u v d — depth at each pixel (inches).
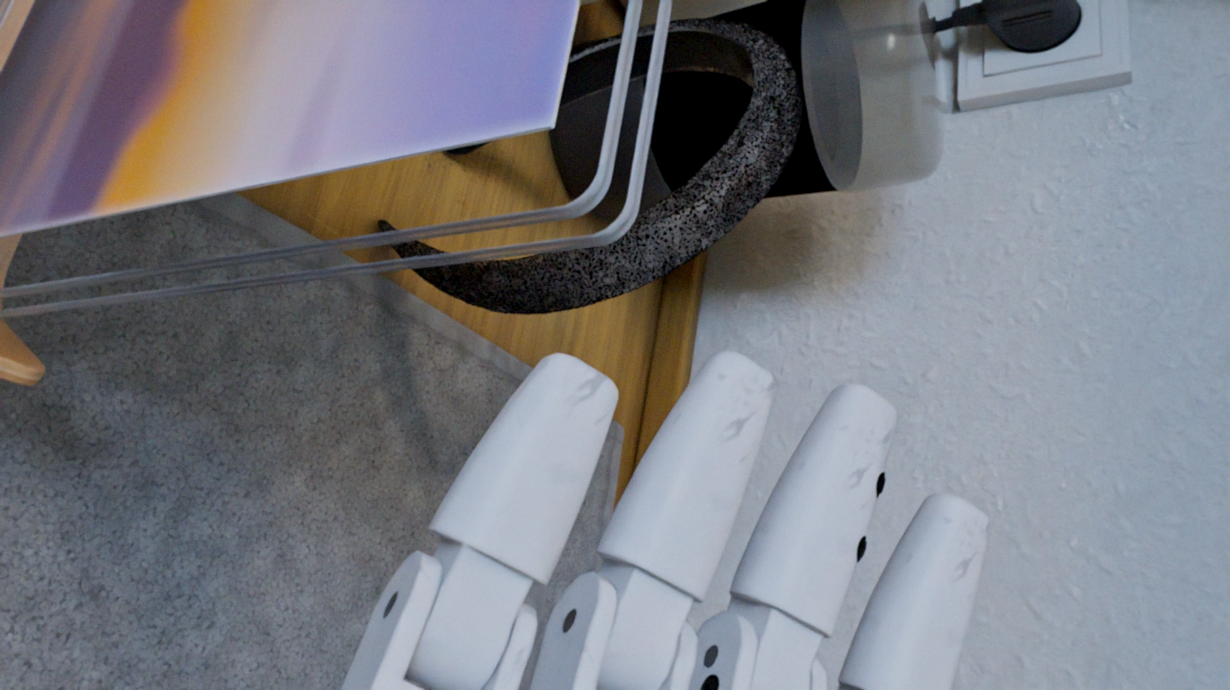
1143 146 17.22
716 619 4.61
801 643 4.50
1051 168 17.90
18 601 8.47
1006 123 18.76
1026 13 18.05
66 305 6.09
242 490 10.62
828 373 18.34
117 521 9.32
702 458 4.27
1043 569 15.09
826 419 4.85
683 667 4.09
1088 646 14.35
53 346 8.86
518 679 3.63
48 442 8.77
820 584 4.53
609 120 3.95
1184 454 14.82
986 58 19.09
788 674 4.41
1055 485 15.53
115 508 9.31
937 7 20.78
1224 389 14.93
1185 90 17.29
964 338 17.32
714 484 4.28
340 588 11.82
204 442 10.22
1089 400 15.83
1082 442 15.61
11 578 8.43
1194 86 17.24
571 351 17.16
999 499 15.86
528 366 15.69
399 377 12.95
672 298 20.22
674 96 15.52
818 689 4.46
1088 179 17.46
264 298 11.02
